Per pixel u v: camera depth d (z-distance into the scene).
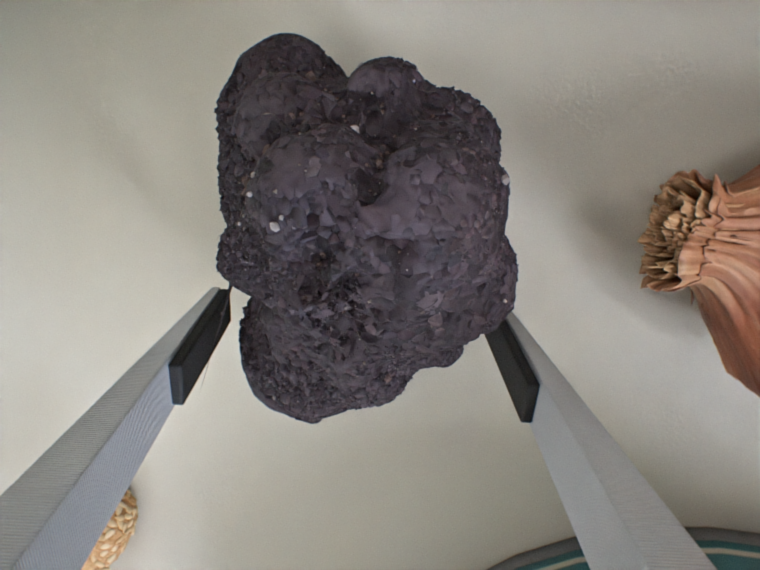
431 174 0.072
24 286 0.149
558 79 0.108
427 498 0.138
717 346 0.090
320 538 0.148
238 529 0.154
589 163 0.111
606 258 0.114
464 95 0.094
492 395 0.127
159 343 0.088
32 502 0.055
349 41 0.115
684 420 0.119
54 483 0.058
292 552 0.151
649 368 0.118
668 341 0.116
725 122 0.104
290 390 0.097
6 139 0.139
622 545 0.057
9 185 0.142
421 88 0.093
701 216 0.068
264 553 0.154
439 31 0.111
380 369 0.091
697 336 0.114
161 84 0.126
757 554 0.115
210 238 0.133
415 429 0.134
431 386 0.130
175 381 0.085
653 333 0.116
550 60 0.107
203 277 0.136
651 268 0.075
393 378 0.105
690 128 0.105
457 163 0.074
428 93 0.094
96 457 0.062
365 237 0.076
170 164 0.131
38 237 0.144
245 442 0.146
